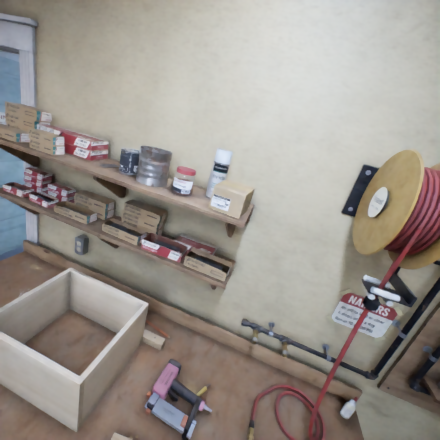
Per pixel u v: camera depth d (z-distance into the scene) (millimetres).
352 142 876
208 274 990
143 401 924
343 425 1025
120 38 1026
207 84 971
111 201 1234
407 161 663
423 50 751
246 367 1169
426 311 961
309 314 1118
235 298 1216
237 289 1197
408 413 1107
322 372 1184
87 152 1062
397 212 626
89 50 1083
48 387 766
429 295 877
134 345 1068
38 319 1046
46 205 1179
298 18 823
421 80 772
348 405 1038
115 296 1099
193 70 973
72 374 726
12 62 1973
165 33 965
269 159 981
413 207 572
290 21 832
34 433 765
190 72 978
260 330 1132
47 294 1049
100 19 1029
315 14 806
